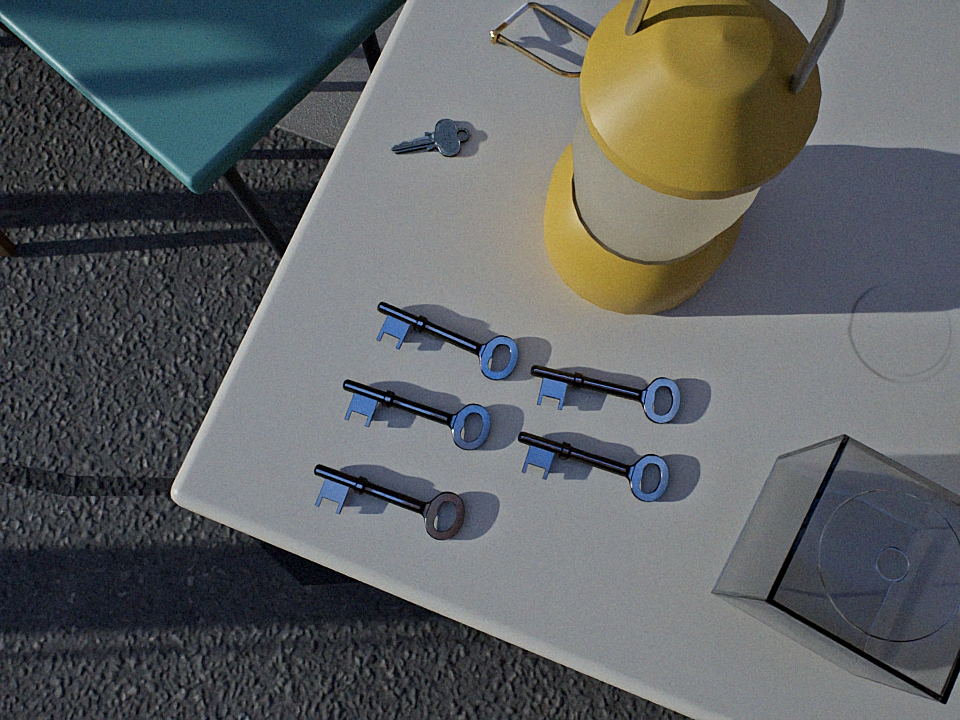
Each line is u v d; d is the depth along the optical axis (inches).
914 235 17.11
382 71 17.84
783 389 16.32
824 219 17.17
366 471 15.85
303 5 30.79
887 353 16.51
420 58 17.92
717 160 10.99
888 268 16.93
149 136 29.48
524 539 15.59
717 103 10.60
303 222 17.06
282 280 16.72
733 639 15.22
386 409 16.13
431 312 16.60
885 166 17.46
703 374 16.37
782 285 16.82
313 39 30.47
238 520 15.64
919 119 17.73
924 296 16.80
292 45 30.40
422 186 17.23
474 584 15.39
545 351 16.44
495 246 16.94
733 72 10.57
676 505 15.77
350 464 15.87
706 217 12.65
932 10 18.35
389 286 16.71
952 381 16.40
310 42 30.44
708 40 10.62
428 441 16.00
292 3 30.81
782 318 16.66
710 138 10.83
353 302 16.63
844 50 18.09
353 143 17.44
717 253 15.06
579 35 17.98
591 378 16.08
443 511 15.69
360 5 30.82
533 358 16.40
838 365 16.44
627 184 12.33
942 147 17.58
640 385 16.30
